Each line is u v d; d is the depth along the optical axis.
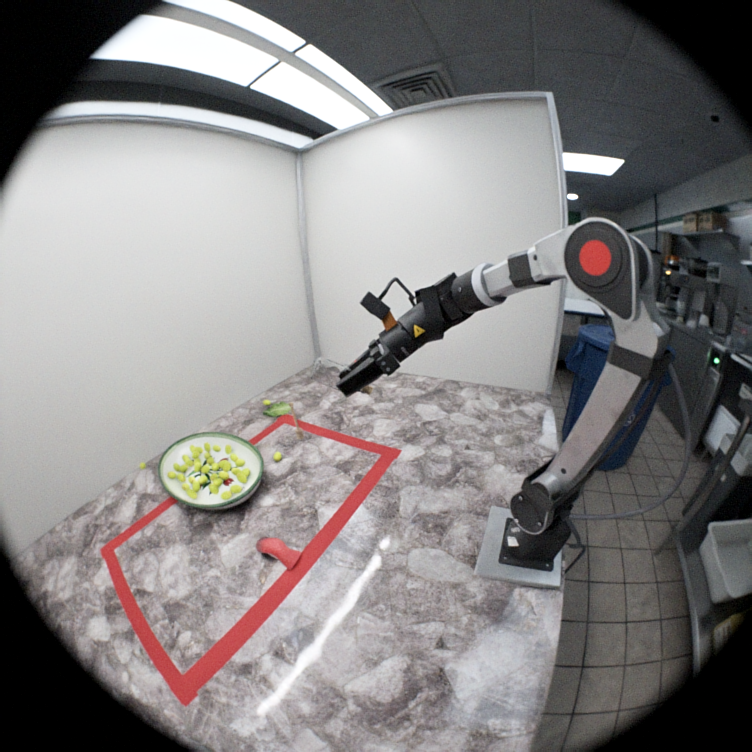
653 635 0.306
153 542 0.294
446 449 0.585
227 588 0.259
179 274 0.560
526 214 0.617
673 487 0.139
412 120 0.622
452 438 0.621
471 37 0.645
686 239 1.671
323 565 0.325
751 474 0.347
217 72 0.657
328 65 0.898
